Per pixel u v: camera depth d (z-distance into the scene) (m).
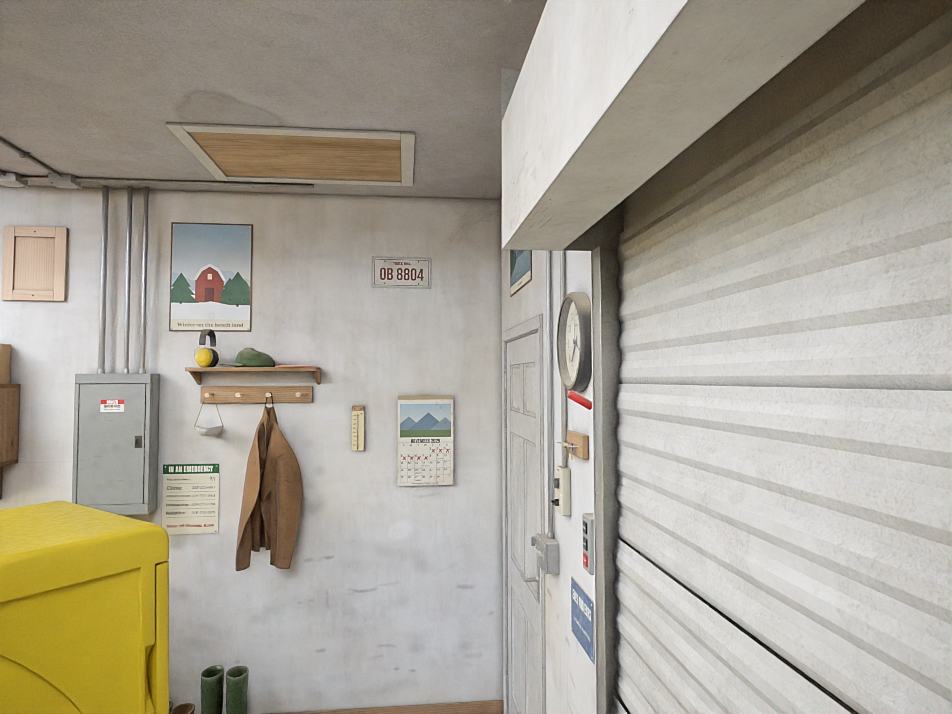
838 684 0.734
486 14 1.759
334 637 3.369
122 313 3.327
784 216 0.860
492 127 2.550
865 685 0.693
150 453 3.211
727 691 0.971
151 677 2.254
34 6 1.715
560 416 2.190
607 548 1.510
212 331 3.276
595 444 1.509
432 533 3.451
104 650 2.110
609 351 1.533
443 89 2.214
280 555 3.215
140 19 1.779
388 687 3.388
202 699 3.122
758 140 0.934
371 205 3.497
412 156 2.839
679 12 0.538
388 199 3.508
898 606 0.654
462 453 3.489
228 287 3.388
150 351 3.333
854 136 0.734
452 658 3.432
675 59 0.618
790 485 0.826
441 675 3.421
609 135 0.810
